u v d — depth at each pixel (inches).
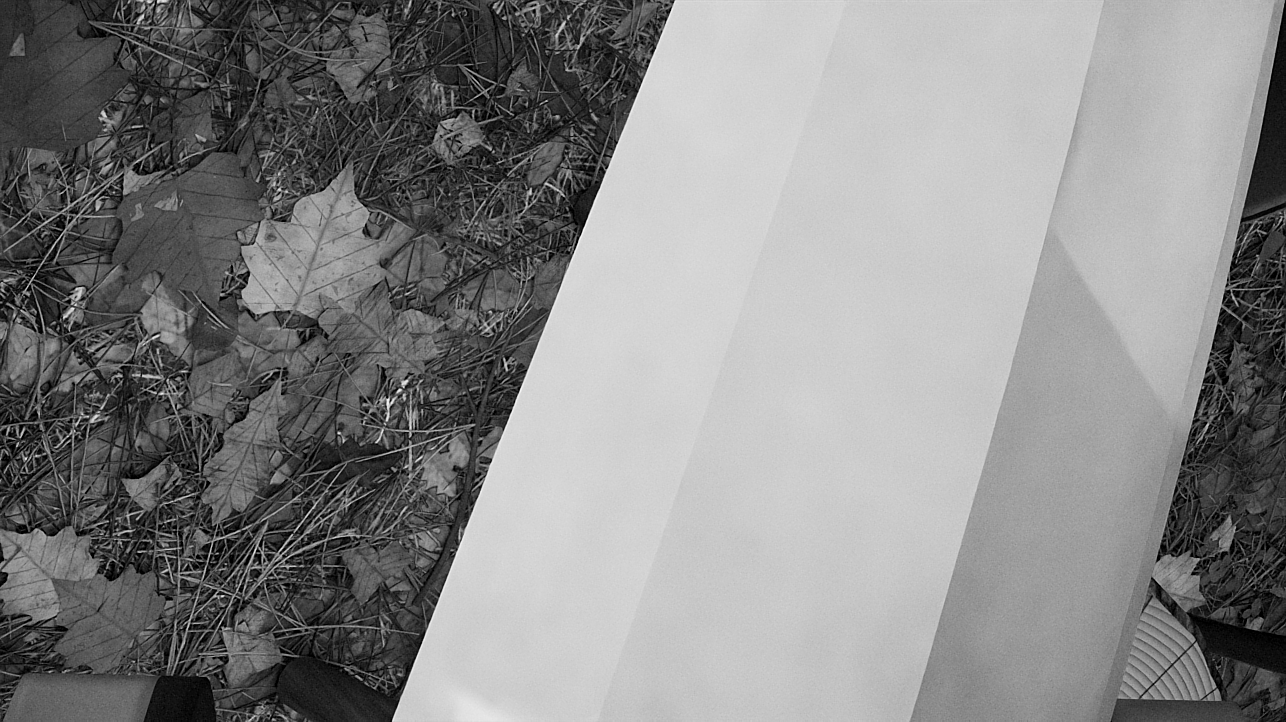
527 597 4.00
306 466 59.08
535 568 4.00
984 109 3.77
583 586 3.93
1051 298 3.79
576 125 58.91
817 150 3.80
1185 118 3.86
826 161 3.80
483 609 4.06
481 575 4.08
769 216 3.82
